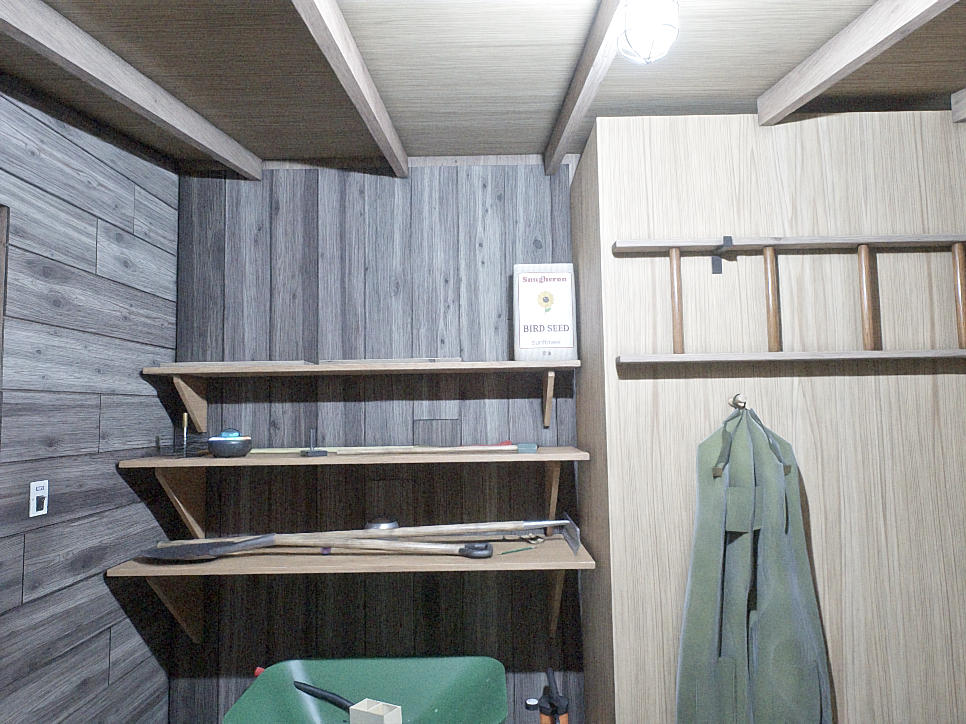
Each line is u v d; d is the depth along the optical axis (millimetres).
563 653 2377
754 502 1698
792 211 1887
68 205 1847
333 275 2490
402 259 2493
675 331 1806
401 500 2423
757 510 1710
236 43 1477
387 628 2387
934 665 1786
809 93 1630
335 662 2293
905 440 1834
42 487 1709
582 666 2373
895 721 1775
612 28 1244
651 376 1852
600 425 1936
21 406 1644
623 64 1639
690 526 1819
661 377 1852
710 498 1715
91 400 1938
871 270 1872
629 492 1827
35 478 1691
